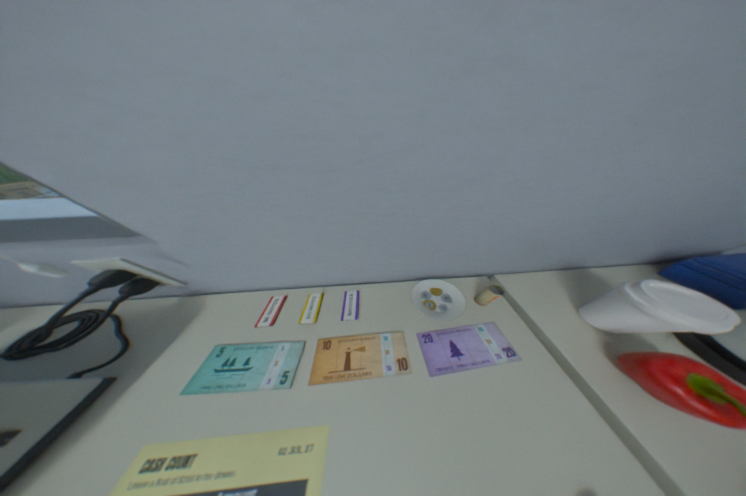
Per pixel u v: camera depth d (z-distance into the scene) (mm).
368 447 179
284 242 245
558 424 191
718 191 227
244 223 209
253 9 88
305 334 281
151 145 134
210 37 94
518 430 188
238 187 169
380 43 101
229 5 87
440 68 111
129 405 211
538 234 278
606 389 216
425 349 258
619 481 160
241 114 123
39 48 93
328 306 326
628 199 226
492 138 149
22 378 236
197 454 177
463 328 284
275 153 146
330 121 130
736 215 277
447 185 186
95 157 138
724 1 98
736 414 163
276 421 197
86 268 260
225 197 177
